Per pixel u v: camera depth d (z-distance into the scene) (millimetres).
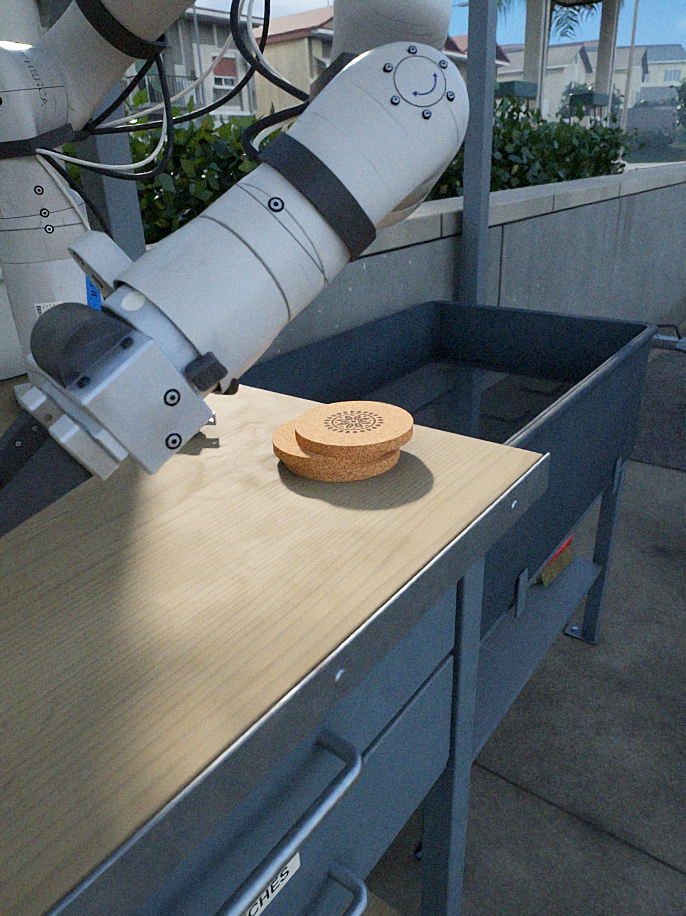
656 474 2410
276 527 451
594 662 1548
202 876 367
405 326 1491
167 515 473
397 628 382
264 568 406
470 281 1673
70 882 230
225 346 300
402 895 1076
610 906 1041
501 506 473
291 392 1225
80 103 603
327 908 514
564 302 2428
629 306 3189
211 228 301
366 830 539
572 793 1234
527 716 1410
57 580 404
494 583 871
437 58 317
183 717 299
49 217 600
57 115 589
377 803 544
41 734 293
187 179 1800
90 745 286
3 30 705
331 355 1296
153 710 304
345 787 400
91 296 653
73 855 239
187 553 426
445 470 519
